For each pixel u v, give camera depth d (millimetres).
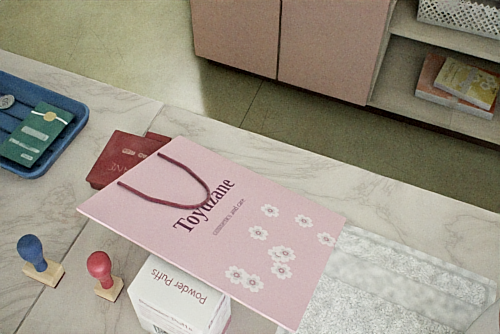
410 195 570
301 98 1962
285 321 404
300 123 1886
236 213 503
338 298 492
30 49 2105
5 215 548
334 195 569
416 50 1985
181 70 2044
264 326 480
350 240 530
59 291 498
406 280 505
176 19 2235
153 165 532
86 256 520
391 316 483
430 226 547
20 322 480
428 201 566
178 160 553
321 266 471
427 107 1805
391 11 1538
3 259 517
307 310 485
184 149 575
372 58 1660
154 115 636
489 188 1723
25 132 606
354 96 1803
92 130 620
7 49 2104
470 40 1569
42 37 2151
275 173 586
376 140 1842
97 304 491
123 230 440
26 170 580
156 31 2185
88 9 2267
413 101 1821
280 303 419
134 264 516
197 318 405
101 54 2093
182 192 507
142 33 2175
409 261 517
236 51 1870
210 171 552
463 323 480
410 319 481
